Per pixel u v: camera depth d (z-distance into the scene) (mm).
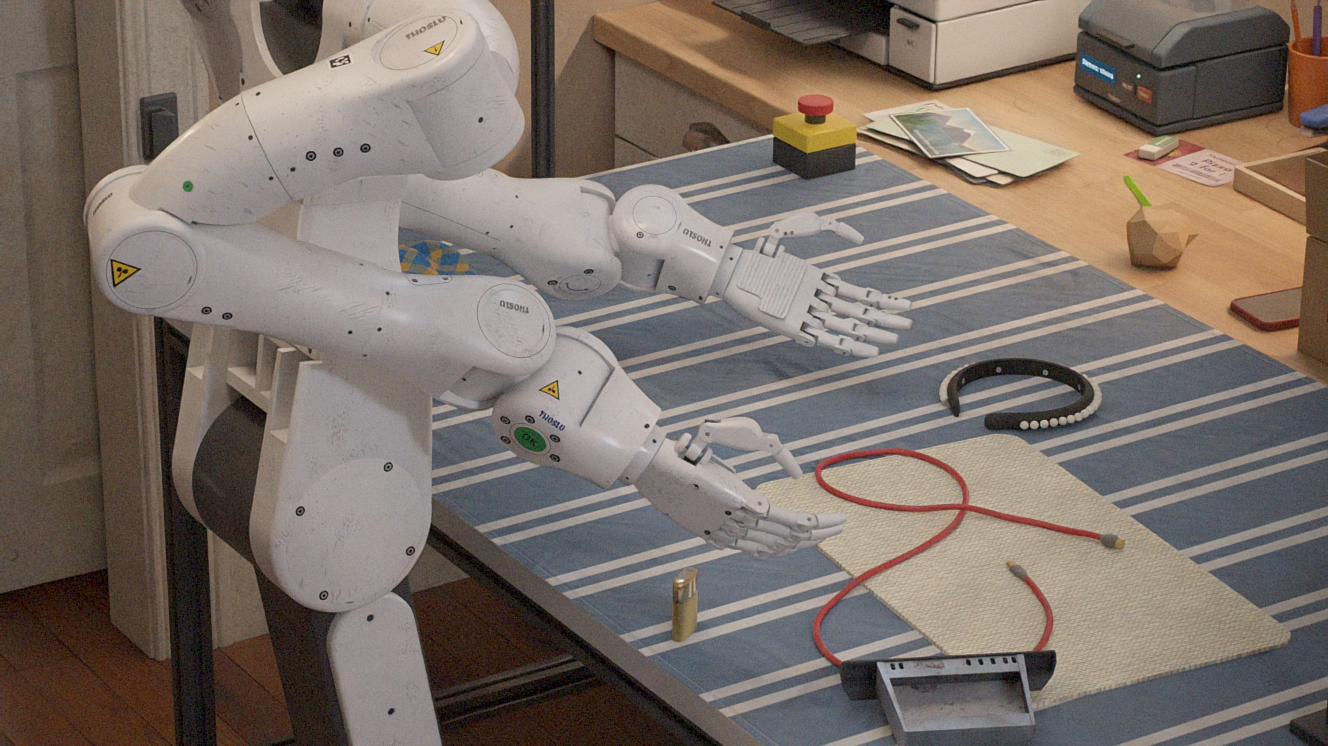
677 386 3732
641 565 3379
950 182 4372
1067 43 4729
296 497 3170
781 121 4258
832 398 3703
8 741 4744
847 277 3982
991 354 3796
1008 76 4701
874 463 3558
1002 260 4021
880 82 4685
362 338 3001
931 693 3128
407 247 3985
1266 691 3158
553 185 3658
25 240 4898
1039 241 4069
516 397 3039
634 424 3059
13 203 4871
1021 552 3386
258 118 2893
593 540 3425
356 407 3169
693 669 3202
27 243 4903
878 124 4510
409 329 3007
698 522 3100
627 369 3771
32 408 4994
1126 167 4411
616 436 3050
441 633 4996
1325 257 3855
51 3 4792
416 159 2916
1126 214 4277
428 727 3376
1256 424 3639
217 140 2899
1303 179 4300
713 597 3321
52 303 4959
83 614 5055
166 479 4090
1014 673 3139
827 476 3533
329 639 3292
